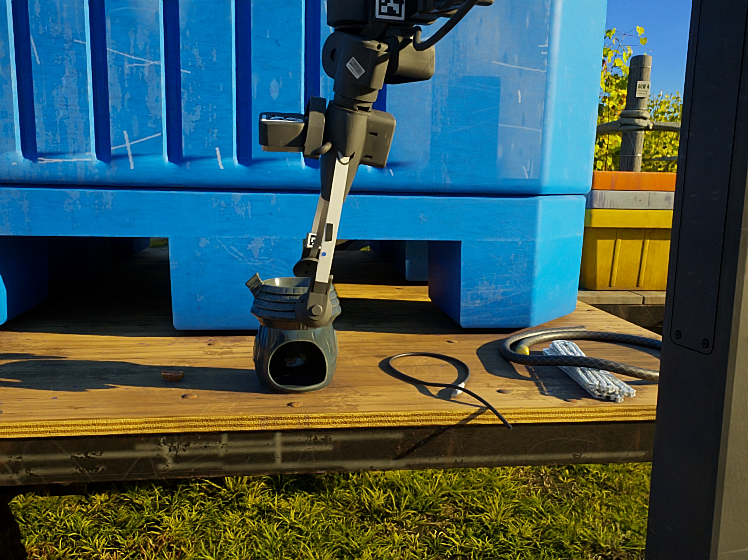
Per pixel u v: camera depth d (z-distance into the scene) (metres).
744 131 0.252
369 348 0.978
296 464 0.720
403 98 0.986
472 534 1.596
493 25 0.987
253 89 0.957
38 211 0.952
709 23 0.265
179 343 0.982
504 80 1.002
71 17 0.912
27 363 0.866
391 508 1.698
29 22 0.906
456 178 1.015
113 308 1.221
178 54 0.941
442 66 0.987
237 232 0.992
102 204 0.962
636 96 4.464
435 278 1.231
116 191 0.962
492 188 1.026
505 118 1.011
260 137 0.678
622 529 1.642
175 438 0.699
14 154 0.929
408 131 0.995
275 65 0.956
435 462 0.742
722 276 0.262
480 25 0.985
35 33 0.909
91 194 0.958
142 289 1.424
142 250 2.123
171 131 0.963
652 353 0.989
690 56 0.275
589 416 0.754
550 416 0.747
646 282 1.545
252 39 0.946
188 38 0.935
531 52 1.001
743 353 0.264
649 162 9.166
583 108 1.114
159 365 0.869
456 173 1.014
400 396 0.767
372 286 1.532
